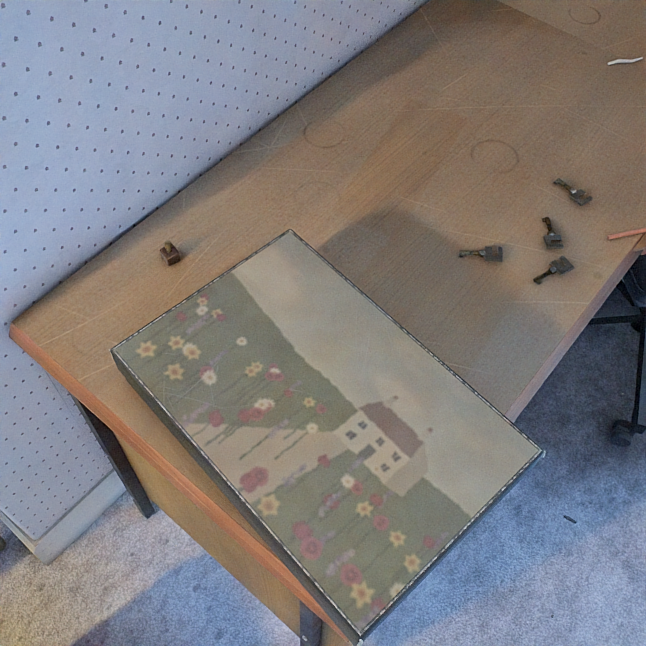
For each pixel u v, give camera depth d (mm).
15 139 844
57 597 1477
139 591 1487
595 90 1299
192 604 1475
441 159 1193
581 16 1425
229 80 1096
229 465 803
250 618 1462
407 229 1107
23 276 982
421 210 1129
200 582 1499
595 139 1228
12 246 935
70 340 983
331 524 769
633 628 1468
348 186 1155
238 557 1212
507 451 820
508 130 1236
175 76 997
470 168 1183
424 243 1092
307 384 862
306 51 1216
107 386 945
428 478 800
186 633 1444
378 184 1159
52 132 881
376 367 878
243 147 1199
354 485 793
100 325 998
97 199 1012
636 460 1672
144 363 874
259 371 871
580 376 1794
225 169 1170
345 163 1183
